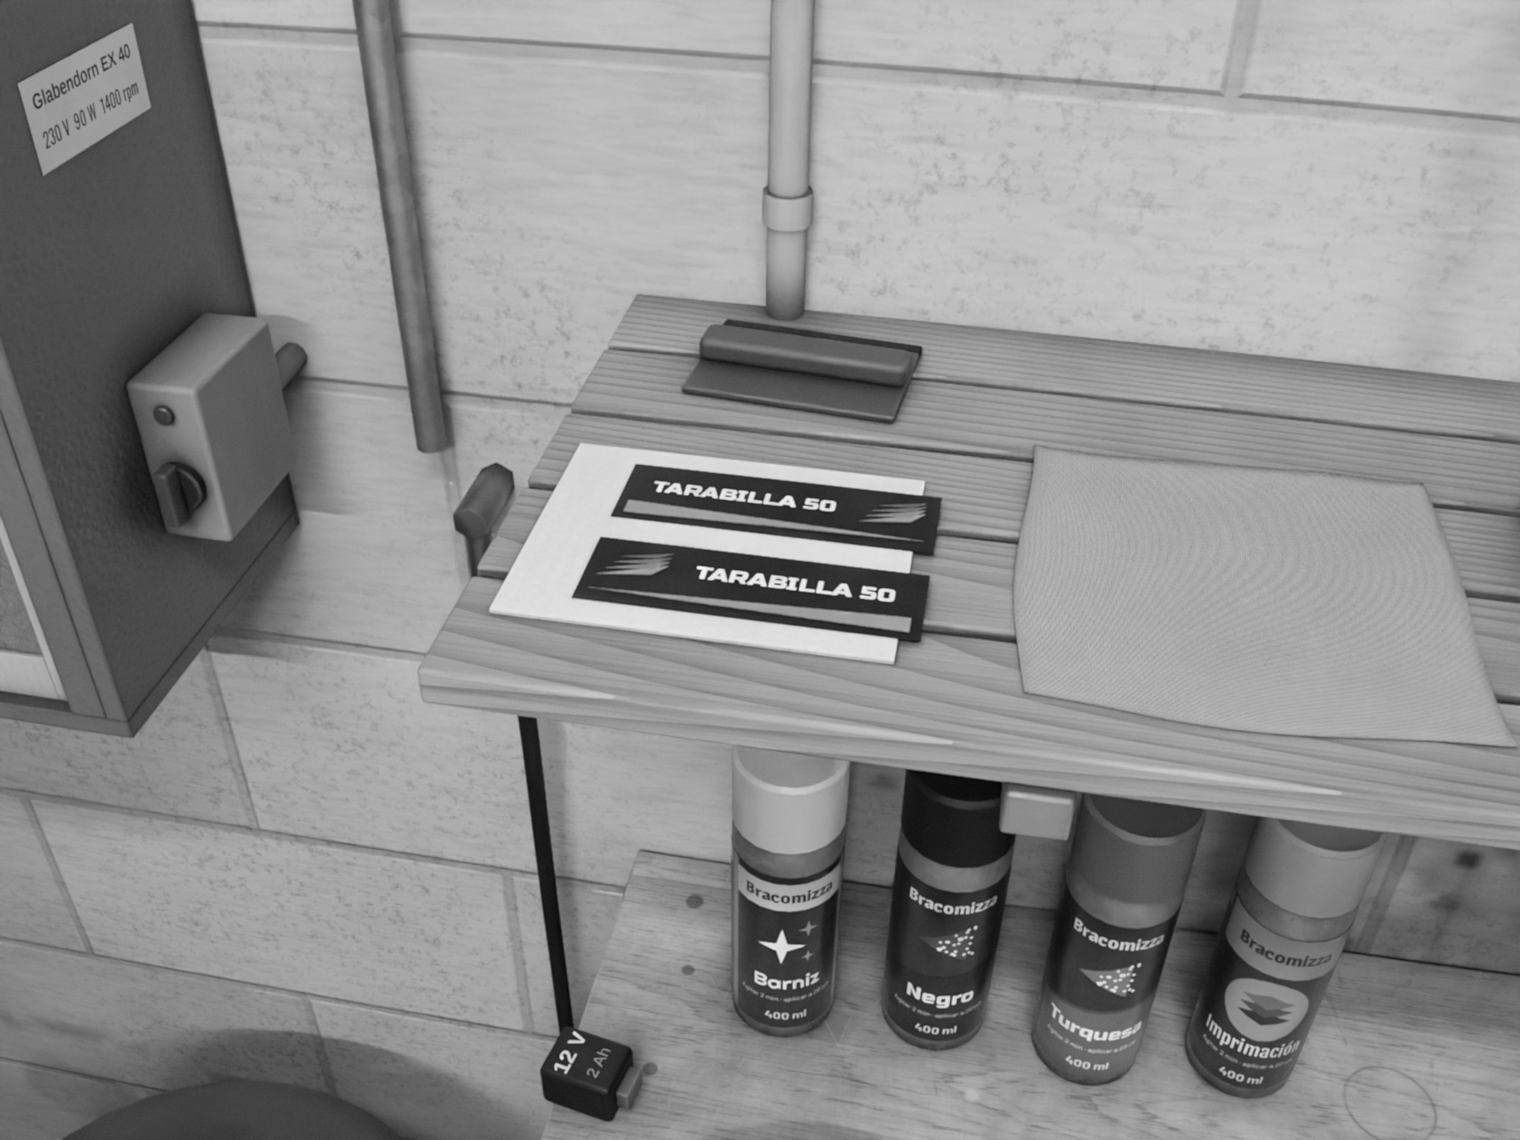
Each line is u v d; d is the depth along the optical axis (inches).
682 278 29.24
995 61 25.57
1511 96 24.29
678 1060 34.24
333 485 34.09
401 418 32.58
